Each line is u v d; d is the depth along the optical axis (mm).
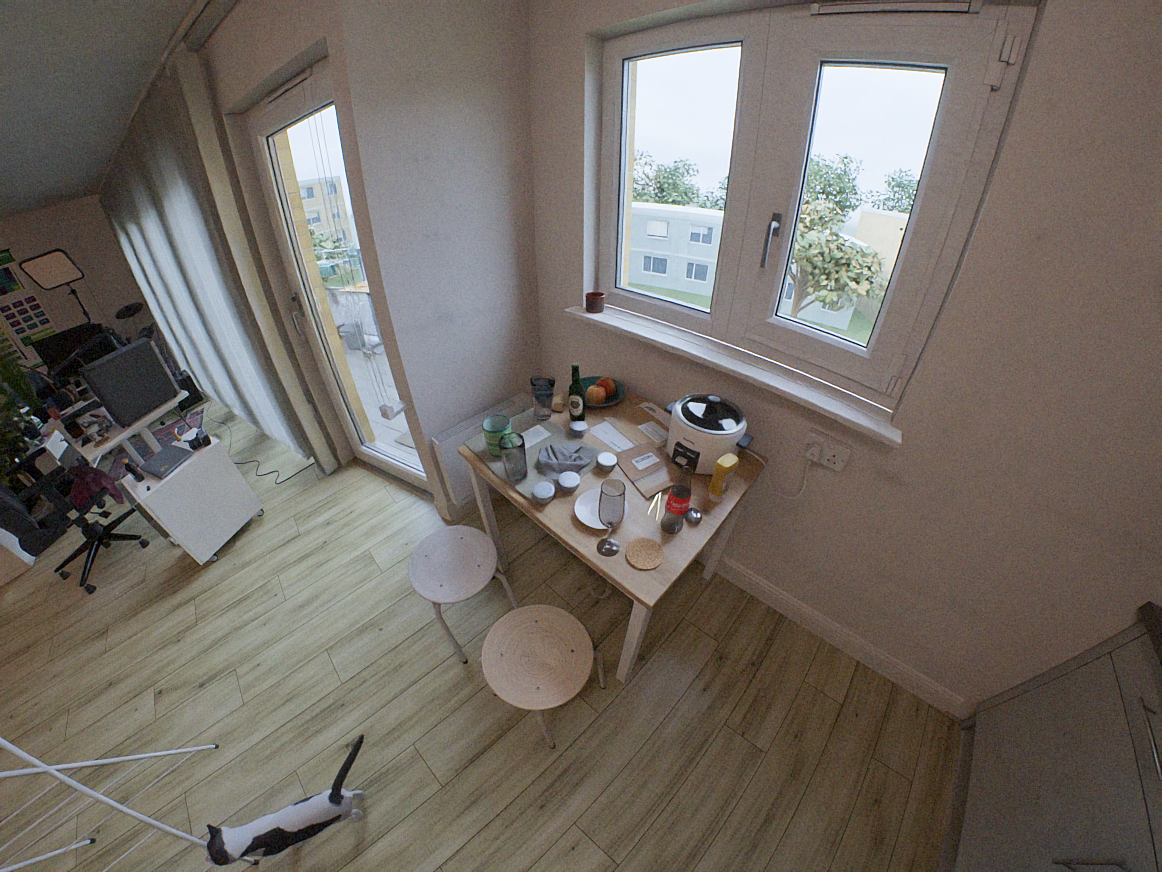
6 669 717
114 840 487
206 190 1024
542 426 1284
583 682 866
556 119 1107
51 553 1267
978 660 831
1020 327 527
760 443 1197
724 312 1167
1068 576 573
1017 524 656
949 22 379
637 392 1503
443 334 1384
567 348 1681
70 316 2084
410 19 706
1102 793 321
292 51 684
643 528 940
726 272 1092
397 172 955
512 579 1600
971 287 575
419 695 1149
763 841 759
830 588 1214
